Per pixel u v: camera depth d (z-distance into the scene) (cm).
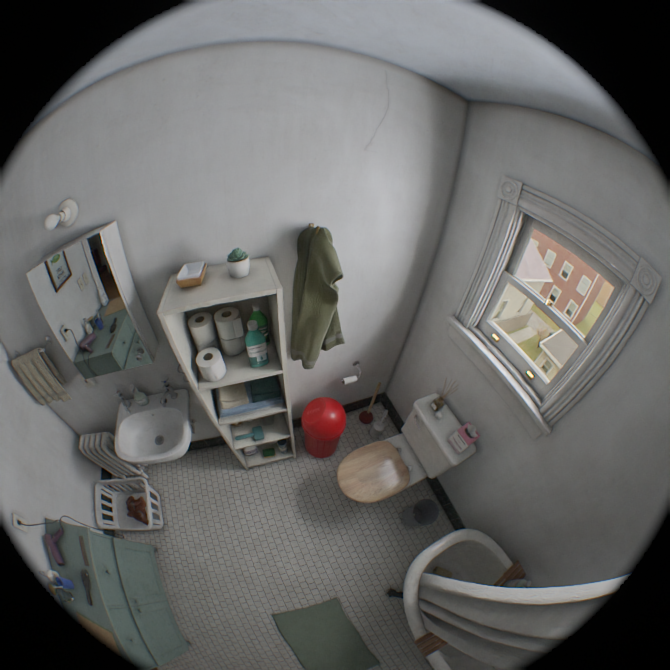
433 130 70.8
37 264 33.7
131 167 44.3
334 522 143.5
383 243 108.7
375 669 44.7
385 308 141.0
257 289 73.1
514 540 81.2
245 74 37.2
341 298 123.5
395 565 118.1
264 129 56.4
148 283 77.0
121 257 61.4
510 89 29.8
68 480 72.5
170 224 66.7
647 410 24.5
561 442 65.2
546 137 38.0
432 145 76.7
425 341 152.1
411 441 150.3
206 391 104.9
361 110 59.6
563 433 64.7
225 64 31.0
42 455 55.4
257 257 91.4
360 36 26.2
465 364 121.7
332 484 165.9
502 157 62.9
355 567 117.7
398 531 138.7
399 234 107.9
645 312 25.7
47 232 35.5
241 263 73.9
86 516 72.7
